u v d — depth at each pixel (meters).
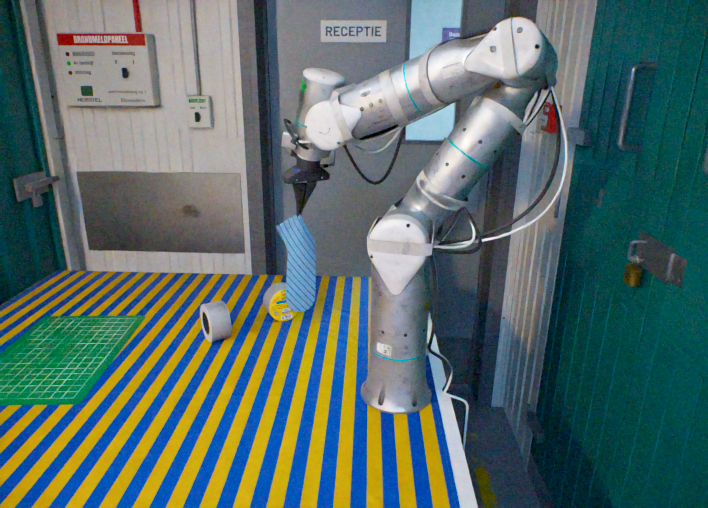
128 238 2.252
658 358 1.139
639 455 1.209
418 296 1.064
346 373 1.281
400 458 0.998
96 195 2.195
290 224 1.412
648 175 1.190
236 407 1.147
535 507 1.874
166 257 2.281
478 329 2.443
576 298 1.586
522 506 1.878
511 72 0.881
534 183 2.029
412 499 0.902
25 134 1.900
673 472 1.068
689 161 1.037
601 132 1.447
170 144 2.116
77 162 2.159
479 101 0.990
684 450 1.036
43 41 2.010
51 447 1.021
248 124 2.069
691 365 1.022
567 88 1.716
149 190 2.176
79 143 2.134
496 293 2.251
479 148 0.996
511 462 2.091
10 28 1.825
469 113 1.003
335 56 2.132
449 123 7.226
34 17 1.905
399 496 0.908
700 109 1.006
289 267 1.428
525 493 1.937
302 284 1.453
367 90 1.033
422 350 1.121
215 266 2.276
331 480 0.943
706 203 0.988
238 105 2.052
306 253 1.425
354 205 2.333
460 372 2.583
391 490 0.921
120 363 1.319
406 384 1.124
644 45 1.227
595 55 1.488
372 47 2.113
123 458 0.993
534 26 0.860
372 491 0.919
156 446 1.026
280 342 1.427
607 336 1.383
